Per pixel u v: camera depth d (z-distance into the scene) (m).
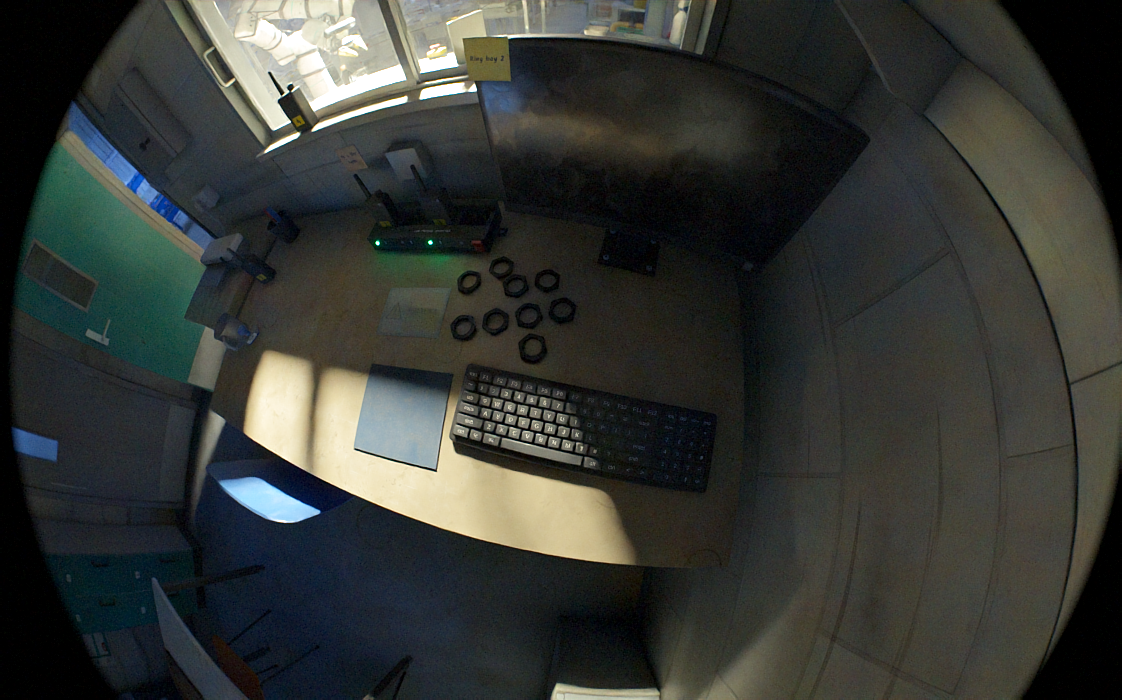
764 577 0.366
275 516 0.358
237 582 0.828
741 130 0.240
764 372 0.531
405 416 0.467
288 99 0.284
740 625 0.367
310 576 0.928
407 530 1.046
